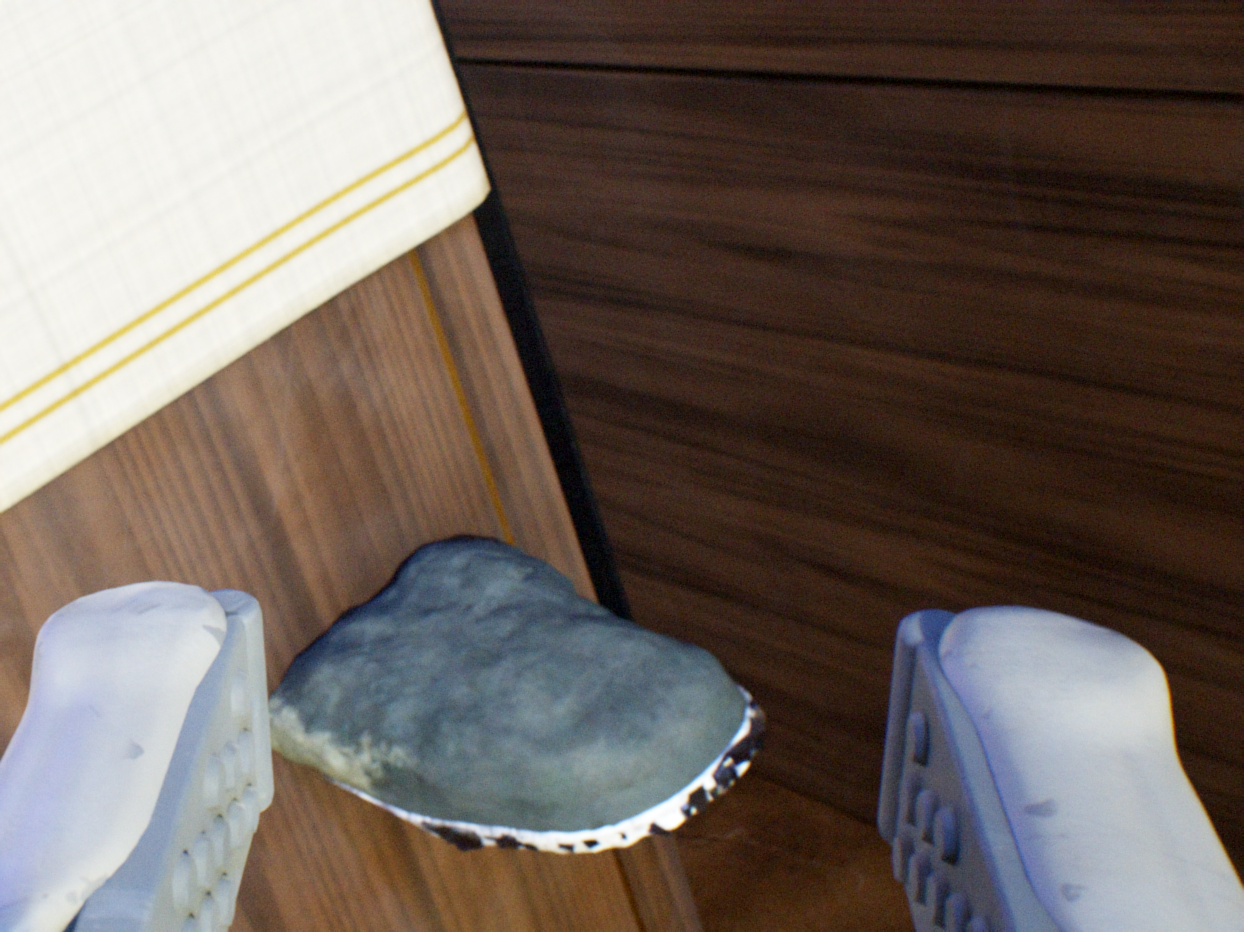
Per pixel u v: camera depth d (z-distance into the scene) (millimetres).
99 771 105
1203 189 1002
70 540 594
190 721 110
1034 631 109
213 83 588
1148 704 104
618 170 1368
